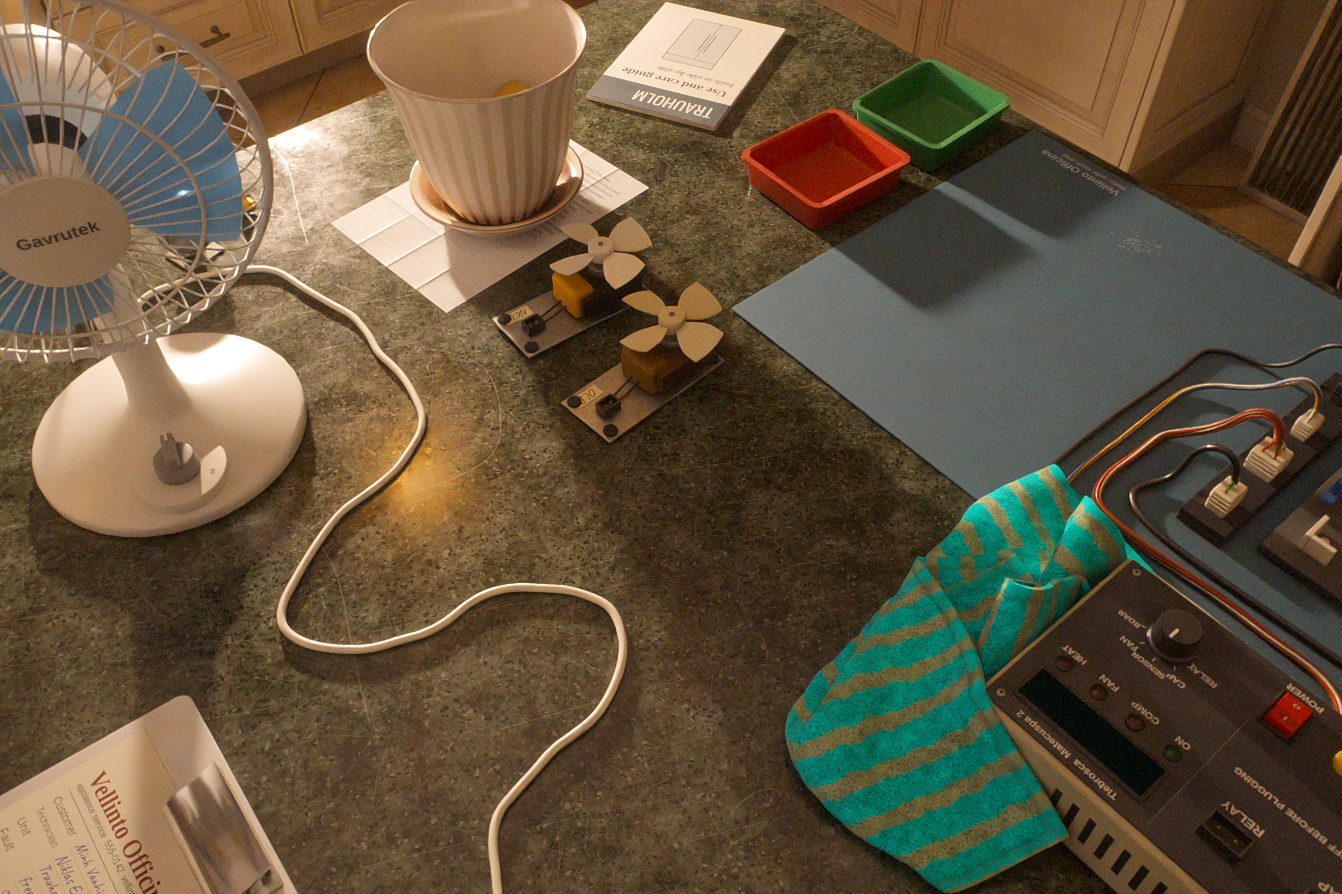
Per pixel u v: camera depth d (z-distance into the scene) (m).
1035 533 0.863
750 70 1.295
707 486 0.921
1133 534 0.876
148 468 0.899
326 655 0.824
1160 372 0.995
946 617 0.776
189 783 0.758
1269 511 0.899
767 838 0.737
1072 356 1.008
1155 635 0.731
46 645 0.830
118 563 0.876
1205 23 2.313
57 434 0.932
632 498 0.913
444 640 0.831
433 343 1.026
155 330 0.797
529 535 0.891
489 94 1.144
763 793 0.756
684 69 1.297
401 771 0.767
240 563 0.875
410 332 1.035
